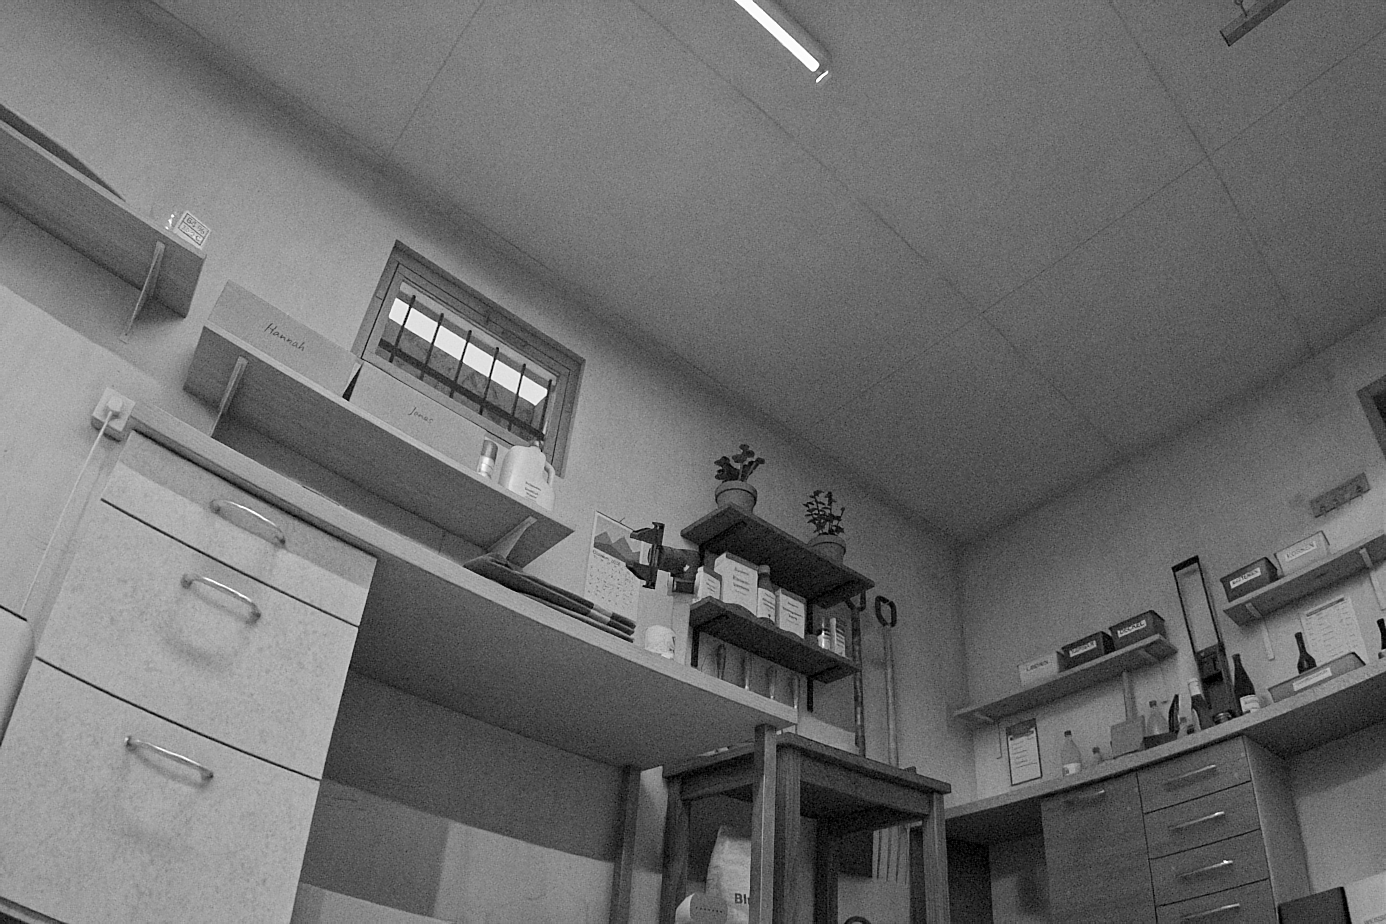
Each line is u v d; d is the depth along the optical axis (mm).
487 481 2091
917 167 2547
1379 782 2164
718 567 2859
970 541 4164
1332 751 2349
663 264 2904
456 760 1989
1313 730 2243
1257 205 2521
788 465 3550
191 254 1783
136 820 942
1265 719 2127
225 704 1116
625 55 2319
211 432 1829
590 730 2060
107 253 1786
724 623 2731
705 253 2858
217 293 2054
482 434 2156
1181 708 2903
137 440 1181
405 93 2423
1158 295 2860
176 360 1893
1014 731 3458
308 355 1878
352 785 1770
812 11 2190
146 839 940
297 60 2329
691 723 1962
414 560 1442
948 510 3956
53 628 968
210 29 2236
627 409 3018
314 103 2446
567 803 2151
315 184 2443
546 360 2883
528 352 2839
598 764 2278
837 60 2297
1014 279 2858
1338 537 2660
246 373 1812
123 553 1094
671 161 2586
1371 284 2718
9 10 1828
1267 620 2768
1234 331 2964
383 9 2212
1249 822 2051
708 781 2277
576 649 1659
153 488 1172
